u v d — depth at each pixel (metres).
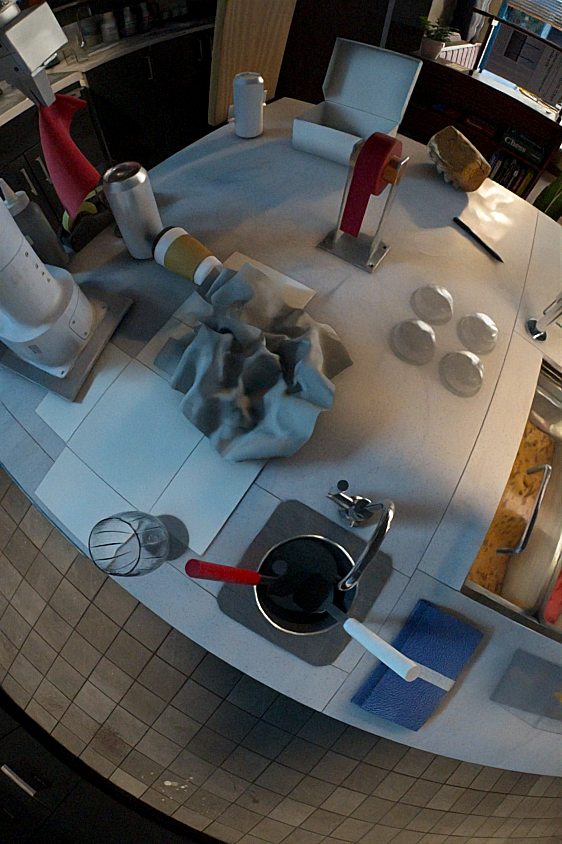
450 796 0.782
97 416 0.405
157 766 0.815
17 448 0.382
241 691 0.981
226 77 0.557
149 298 0.473
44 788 0.509
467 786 0.799
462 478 0.409
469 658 0.316
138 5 1.024
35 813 0.381
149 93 1.344
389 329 0.477
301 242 0.527
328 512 0.386
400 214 0.575
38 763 0.602
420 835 0.690
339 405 0.432
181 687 0.968
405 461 0.413
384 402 0.438
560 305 0.426
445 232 0.569
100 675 0.943
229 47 0.479
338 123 0.664
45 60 0.169
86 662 0.955
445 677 0.307
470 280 0.528
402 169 0.365
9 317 0.329
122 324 0.455
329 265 0.512
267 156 0.621
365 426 0.425
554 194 1.330
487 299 0.517
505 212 0.624
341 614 0.342
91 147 1.253
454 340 0.480
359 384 0.444
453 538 0.382
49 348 0.376
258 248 0.517
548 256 0.586
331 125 0.677
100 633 1.009
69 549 1.109
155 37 1.077
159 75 1.294
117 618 1.039
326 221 0.550
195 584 0.348
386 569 0.365
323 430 0.420
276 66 0.642
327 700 0.307
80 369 0.416
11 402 0.403
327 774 0.852
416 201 0.596
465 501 0.398
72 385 0.408
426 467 0.411
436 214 0.587
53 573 1.067
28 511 1.139
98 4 0.892
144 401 0.416
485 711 0.297
